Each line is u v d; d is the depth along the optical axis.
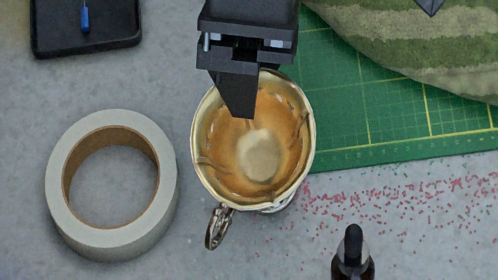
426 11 0.891
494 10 1.019
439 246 0.977
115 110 1.019
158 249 0.990
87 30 1.076
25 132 1.043
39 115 1.050
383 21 1.030
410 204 0.994
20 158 1.033
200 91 1.050
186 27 1.079
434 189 0.999
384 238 0.983
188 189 1.012
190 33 1.076
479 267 0.968
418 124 1.021
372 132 1.021
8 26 1.090
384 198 0.998
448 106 1.027
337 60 1.052
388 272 0.970
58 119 1.047
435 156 1.009
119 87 1.057
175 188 0.987
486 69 1.001
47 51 1.060
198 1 1.089
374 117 1.027
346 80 1.043
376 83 1.040
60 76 1.065
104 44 1.062
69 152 1.005
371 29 1.033
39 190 1.019
